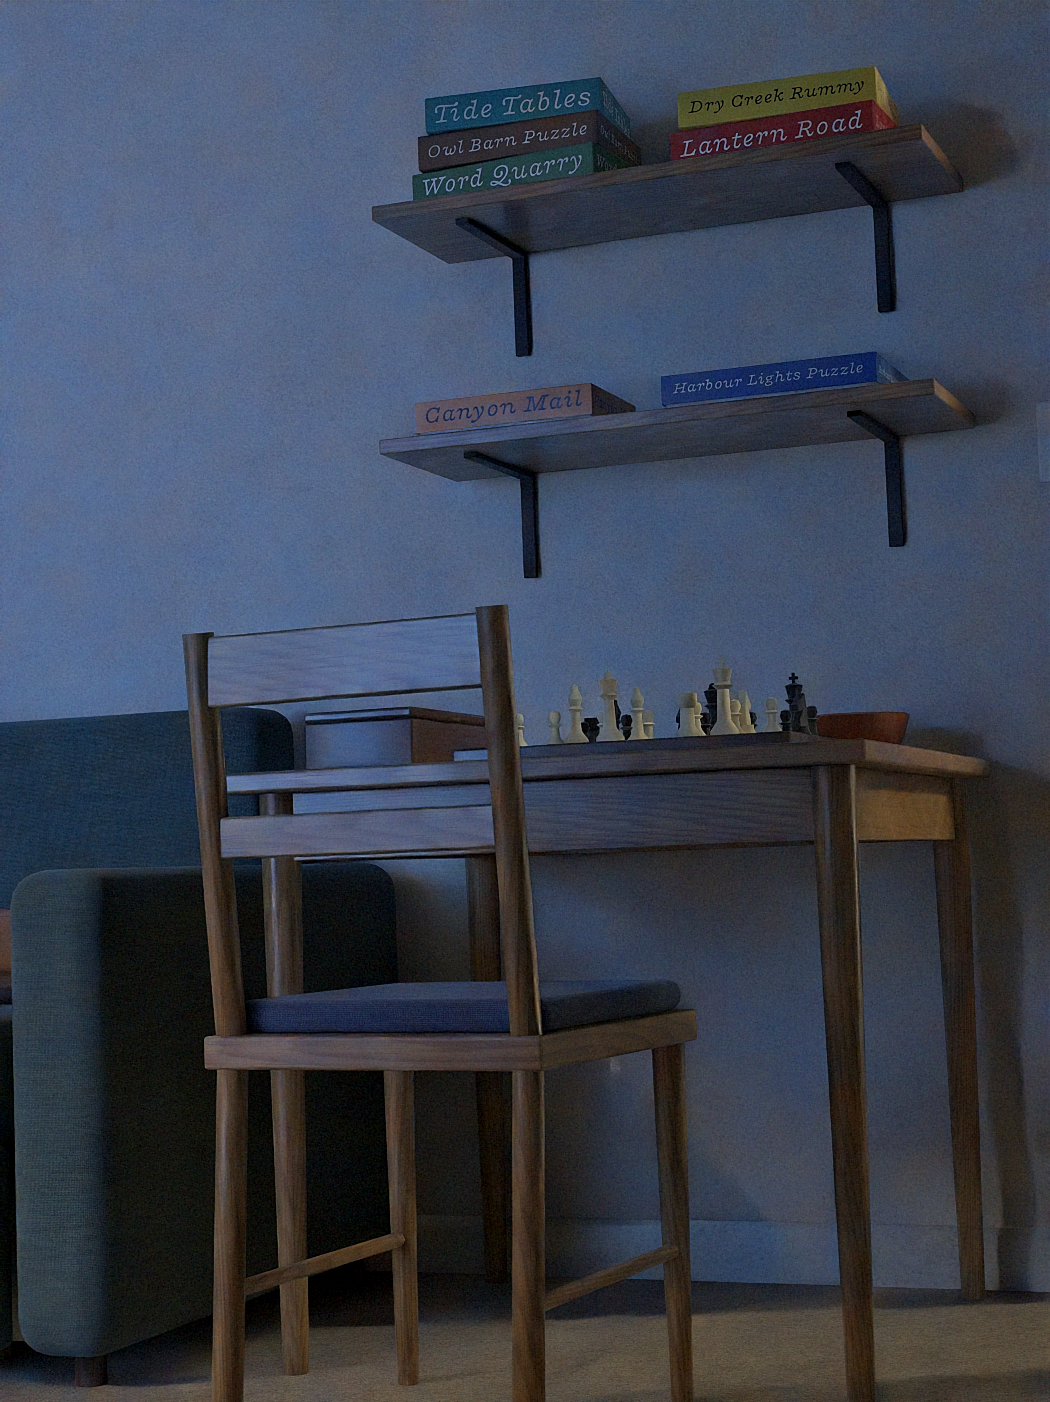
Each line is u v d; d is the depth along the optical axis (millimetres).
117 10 3906
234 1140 2475
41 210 3941
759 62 3486
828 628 3401
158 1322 2874
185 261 3832
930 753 2916
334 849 2421
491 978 3474
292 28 3782
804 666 3411
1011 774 3292
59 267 3922
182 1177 2939
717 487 3475
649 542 3510
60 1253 2781
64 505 3893
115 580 3849
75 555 3880
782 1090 3389
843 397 3123
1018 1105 3264
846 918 2626
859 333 3407
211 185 3822
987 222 3347
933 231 3375
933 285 3371
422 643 2368
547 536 3571
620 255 3551
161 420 3833
